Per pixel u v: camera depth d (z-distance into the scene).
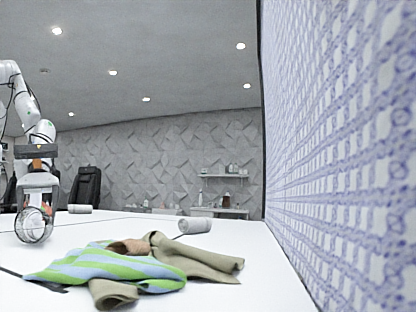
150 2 1.675
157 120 4.513
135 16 1.856
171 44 2.215
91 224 1.074
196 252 0.421
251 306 0.269
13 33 2.087
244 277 0.380
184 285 0.335
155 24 1.938
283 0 0.447
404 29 0.125
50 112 4.479
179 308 0.276
